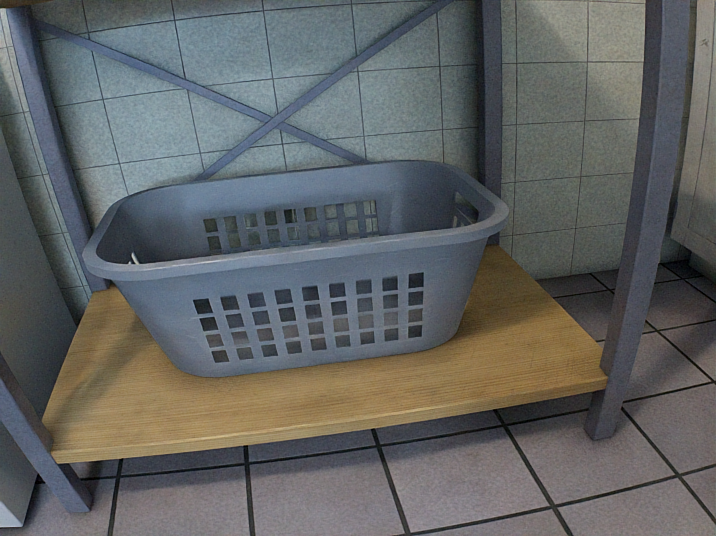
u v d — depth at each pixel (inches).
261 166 45.41
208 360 33.82
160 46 38.99
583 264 55.87
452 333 37.00
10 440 32.06
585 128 47.92
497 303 41.18
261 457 36.41
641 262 28.17
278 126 43.32
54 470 29.72
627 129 48.56
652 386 40.05
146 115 41.62
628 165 50.58
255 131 43.13
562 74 44.92
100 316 42.71
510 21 41.89
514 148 47.98
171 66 39.95
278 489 33.78
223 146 44.01
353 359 35.80
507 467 34.29
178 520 31.62
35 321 40.00
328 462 35.74
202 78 40.85
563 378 32.93
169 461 36.27
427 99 44.52
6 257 36.98
